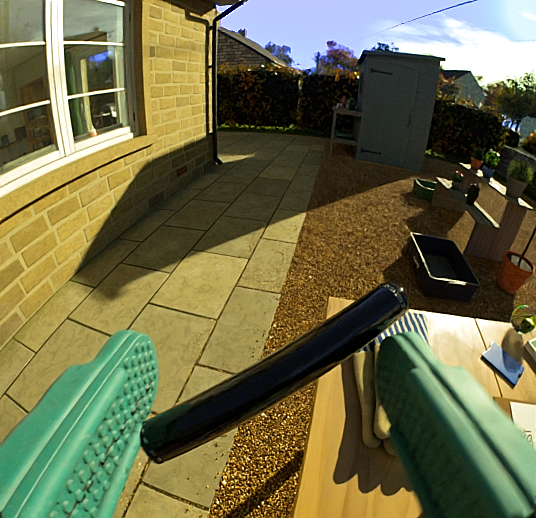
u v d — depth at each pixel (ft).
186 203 9.049
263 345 4.476
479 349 1.378
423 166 16.539
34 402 3.005
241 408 0.237
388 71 11.890
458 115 18.451
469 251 7.126
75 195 5.269
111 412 0.188
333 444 0.993
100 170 5.885
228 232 7.469
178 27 6.872
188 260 6.310
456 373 0.196
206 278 5.825
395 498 0.775
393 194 10.871
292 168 12.835
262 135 20.705
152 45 6.120
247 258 6.504
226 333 4.642
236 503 2.458
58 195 4.764
